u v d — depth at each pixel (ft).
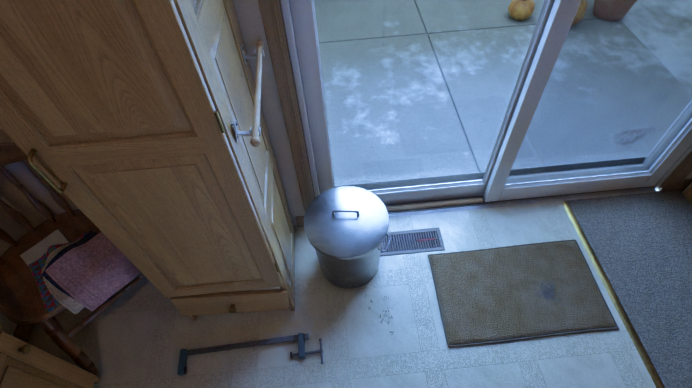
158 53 2.488
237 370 5.482
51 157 3.076
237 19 3.890
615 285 6.001
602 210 6.820
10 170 5.289
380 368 5.423
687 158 6.395
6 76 2.517
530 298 5.885
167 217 3.803
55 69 2.509
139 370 5.534
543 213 6.832
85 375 5.089
